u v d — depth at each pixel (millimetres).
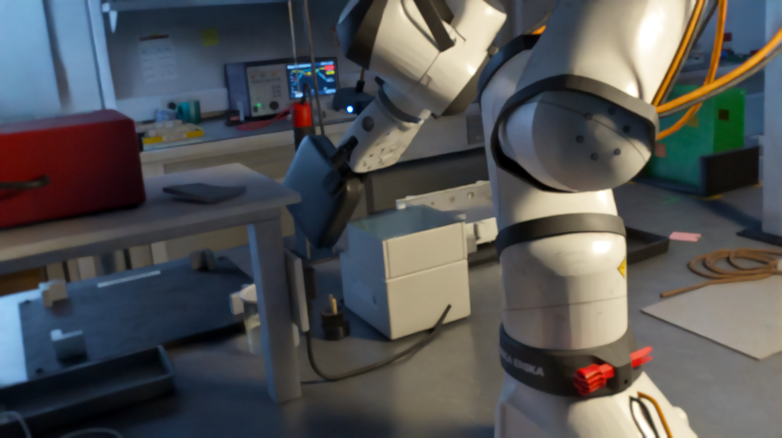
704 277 1159
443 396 861
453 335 1018
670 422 634
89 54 3309
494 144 633
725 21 5344
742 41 5465
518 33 4358
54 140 699
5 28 3112
